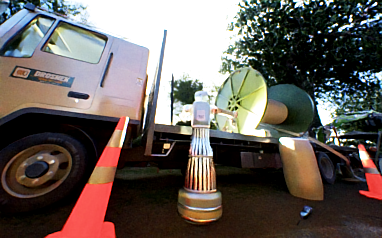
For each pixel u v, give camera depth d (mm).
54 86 1438
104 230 896
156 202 1531
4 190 1144
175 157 2413
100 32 1888
